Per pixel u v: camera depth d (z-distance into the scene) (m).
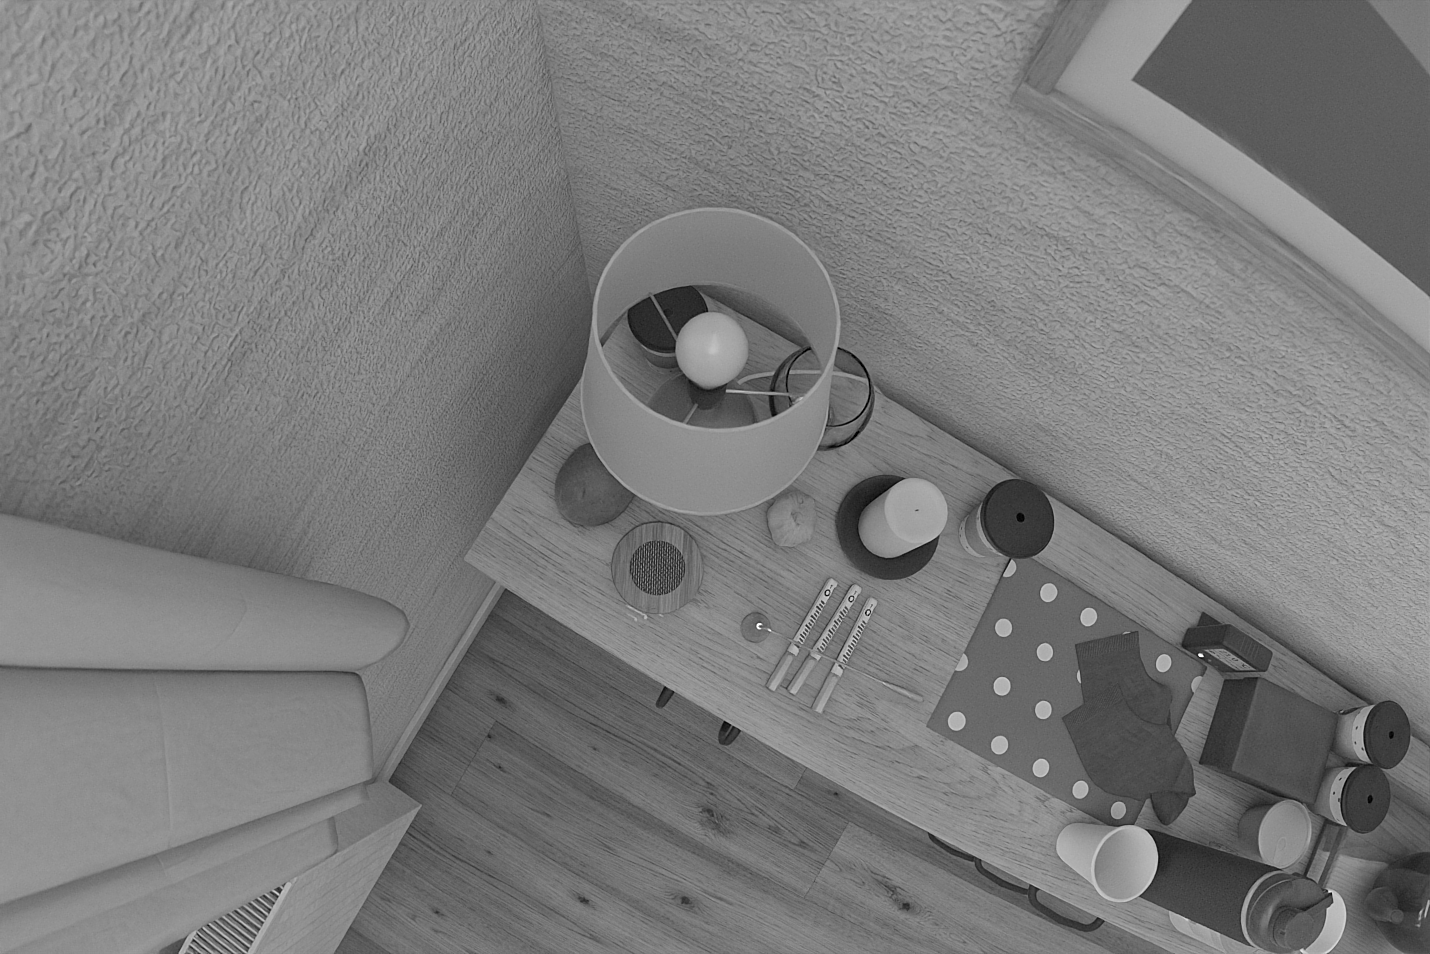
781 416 0.523
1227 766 0.771
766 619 0.835
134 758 0.352
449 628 1.433
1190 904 0.647
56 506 0.410
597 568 0.851
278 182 0.462
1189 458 0.687
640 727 1.575
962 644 0.851
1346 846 0.801
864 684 0.836
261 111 0.413
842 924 1.495
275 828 0.510
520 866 1.494
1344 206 0.354
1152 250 0.498
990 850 0.798
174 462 0.505
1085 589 0.872
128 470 0.462
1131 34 0.352
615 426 0.588
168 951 0.859
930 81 0.481
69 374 0.376
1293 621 0.830
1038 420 0.796
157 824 0.360
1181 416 0.640
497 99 0.647
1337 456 0.548
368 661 0.697
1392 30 0.259
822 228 0.710
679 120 0.672
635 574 0.843
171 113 0.352
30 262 0.316
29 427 0.364
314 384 0.632
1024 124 0.469
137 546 0.375
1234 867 0.619
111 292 0.378
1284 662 0.861
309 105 0.448
